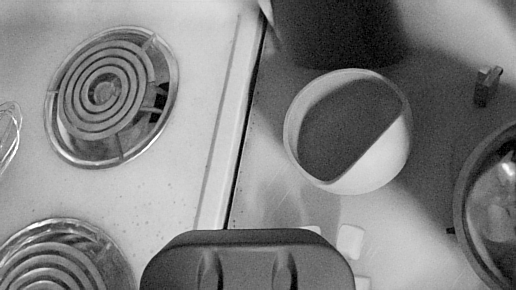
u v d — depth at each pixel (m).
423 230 0.472
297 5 0.441
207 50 0.610
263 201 0.533
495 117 0.483
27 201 0.627
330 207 0.508
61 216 0.603
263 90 0.575
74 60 0.677
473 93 0.497
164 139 0.590
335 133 0.518
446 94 0.506
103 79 0.681
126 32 0.658
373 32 0.469
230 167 0.550
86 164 0.610
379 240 0.482
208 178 0.548
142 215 0.567
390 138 0.428
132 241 0.561
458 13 0.528
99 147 0.637
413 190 0.487
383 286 0.468
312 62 0.542
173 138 0.586
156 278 0.109
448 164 0.484
